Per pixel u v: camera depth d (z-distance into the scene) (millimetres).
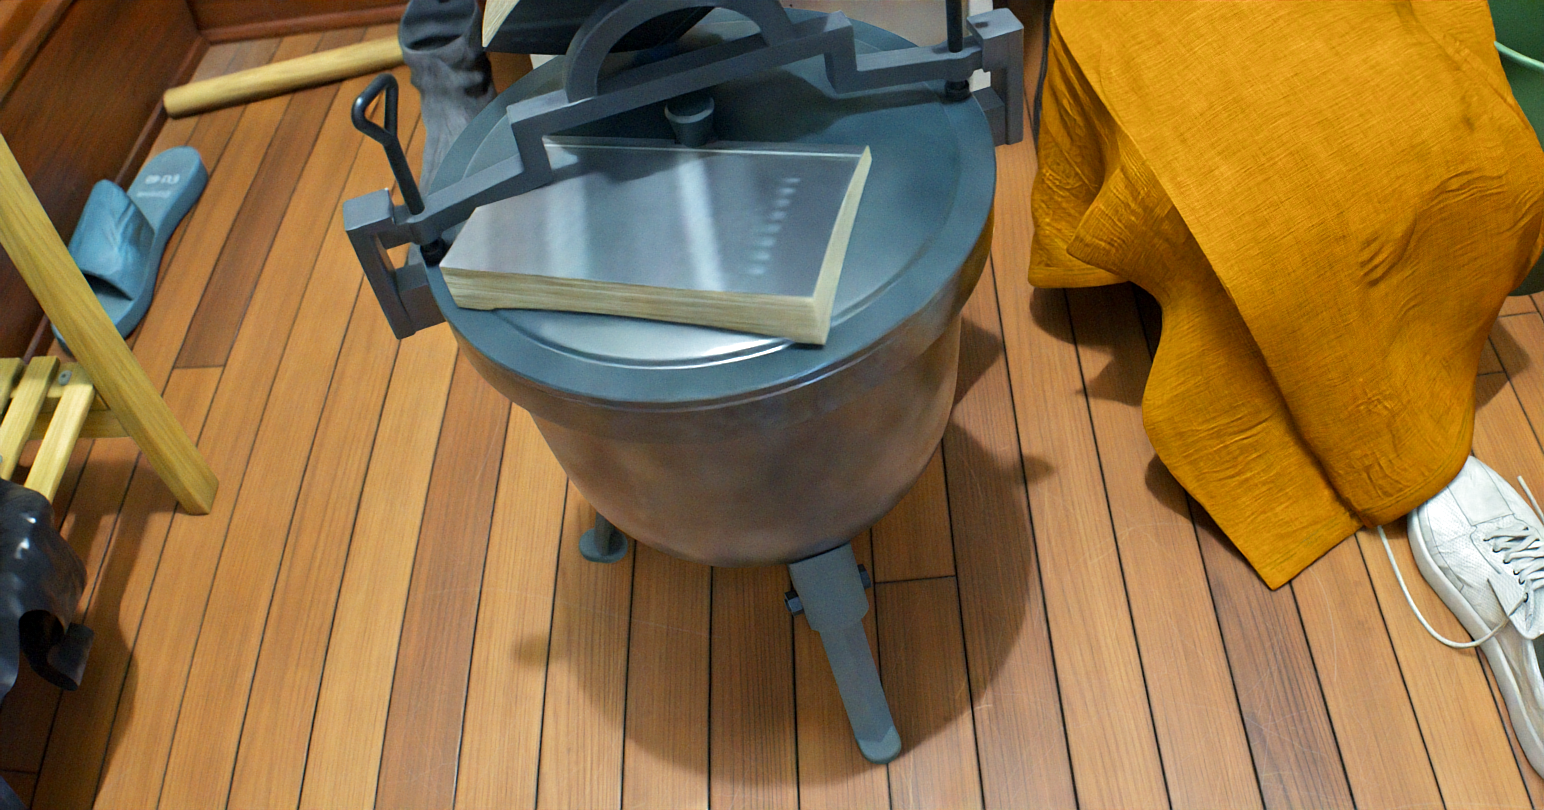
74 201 1038
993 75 678
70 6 1042
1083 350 1020
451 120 1069
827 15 605
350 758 722
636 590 840
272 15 1324
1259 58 838
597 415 522
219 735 719
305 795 697
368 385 962
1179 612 843
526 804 713
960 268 575
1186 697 794
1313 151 802
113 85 1121
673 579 848
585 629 813
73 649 657
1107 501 912
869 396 588
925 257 576
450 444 924
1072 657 816
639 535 639
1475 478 869
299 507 868
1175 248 820
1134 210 832
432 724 748
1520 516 842
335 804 696
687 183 571
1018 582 859
